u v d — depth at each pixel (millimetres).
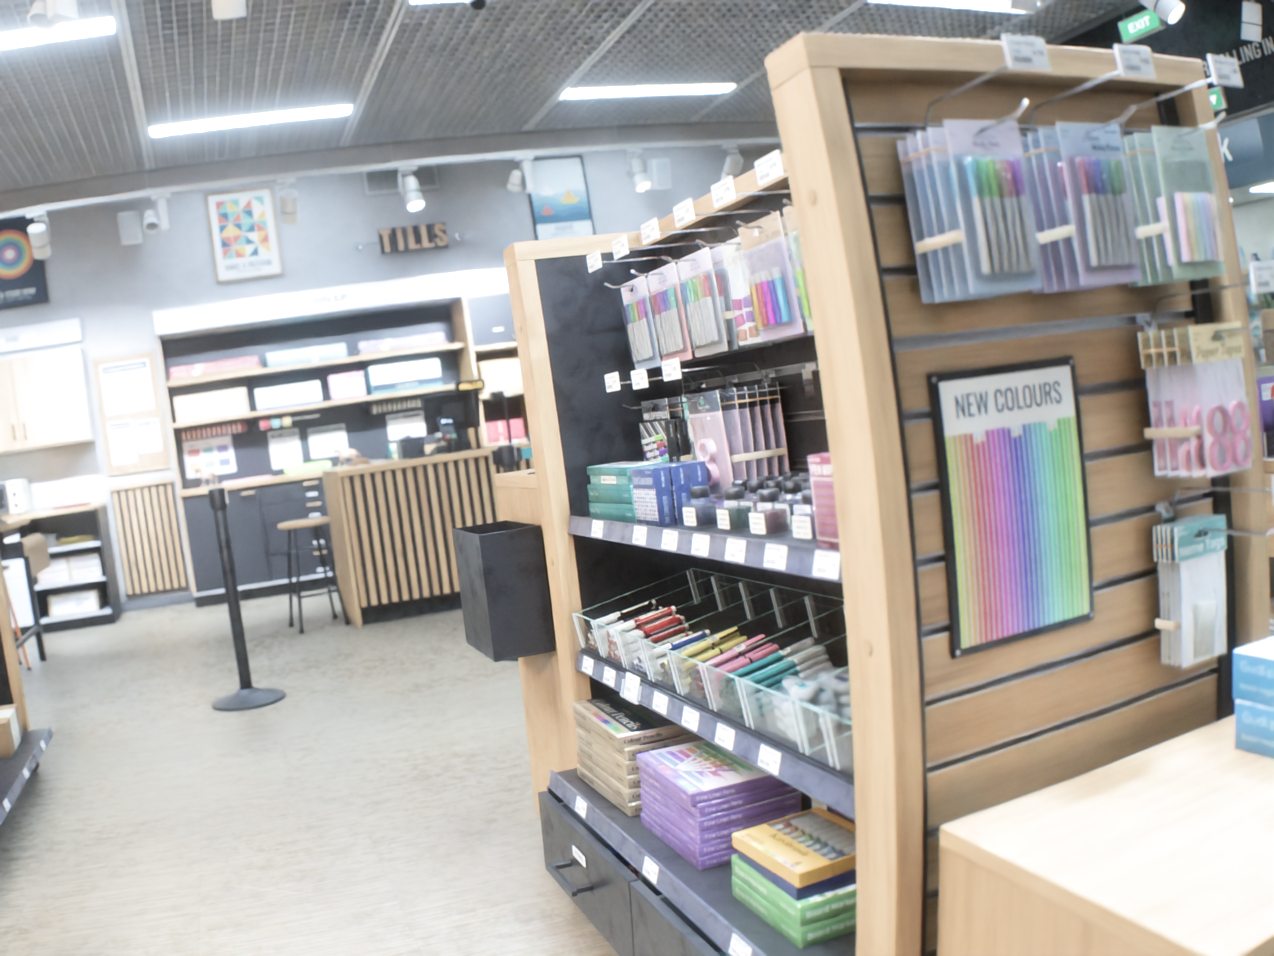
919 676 898
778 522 1185
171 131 6825
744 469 1447
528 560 1914
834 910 1049
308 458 7725
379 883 2205
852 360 862
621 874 1409
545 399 1794
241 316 7221
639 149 6204
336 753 3266
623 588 1824
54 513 6953
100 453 7586
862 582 895
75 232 7507
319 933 1997
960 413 895
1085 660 932
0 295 7449
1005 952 764
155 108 6293
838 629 1393
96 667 5445
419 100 6835
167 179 7569
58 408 7217
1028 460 907
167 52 5454
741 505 1303
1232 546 948
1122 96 921
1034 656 923
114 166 7360
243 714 3966
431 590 5600
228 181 5927
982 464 900
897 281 890
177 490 7659
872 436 853
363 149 7725
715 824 1306
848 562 915
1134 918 614
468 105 7120
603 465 1719
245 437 7668
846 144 842
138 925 2138
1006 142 807
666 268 1577
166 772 3305
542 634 1922
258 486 7275
